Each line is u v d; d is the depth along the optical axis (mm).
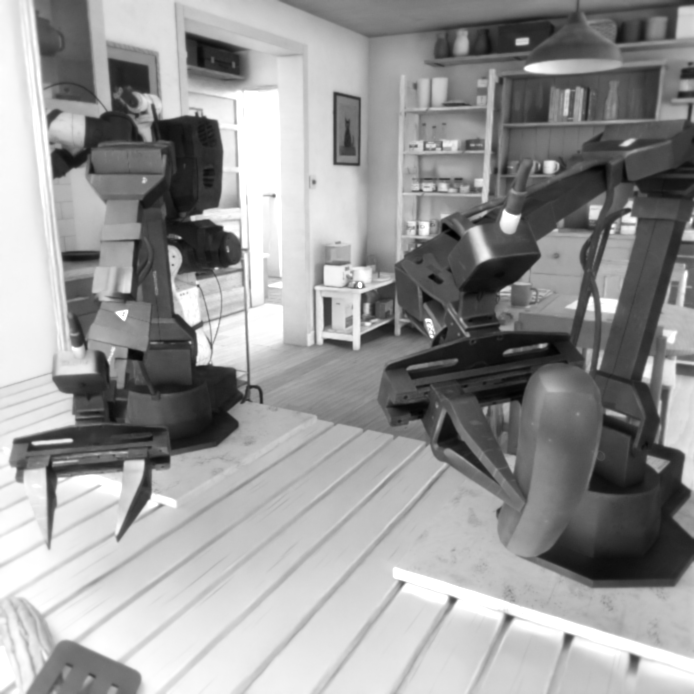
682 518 789
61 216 2871
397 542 759
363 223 5487
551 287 4495
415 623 622
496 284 447
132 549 743
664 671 563
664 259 674
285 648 590
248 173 6019
